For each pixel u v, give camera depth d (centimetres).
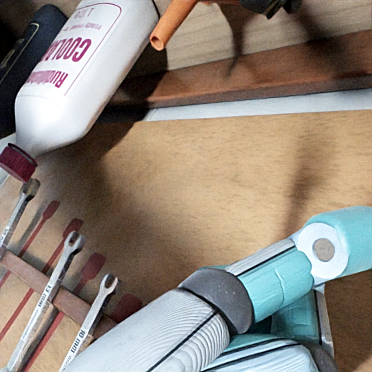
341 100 31.1
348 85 30.1
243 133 34.6
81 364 8.1
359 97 30.1
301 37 34.3
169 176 38.8
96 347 8.4
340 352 21.2
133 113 53.5
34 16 51.3
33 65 50.2
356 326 21.3
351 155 26.4
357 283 22.3
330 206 25.7
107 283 32.1
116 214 41.8
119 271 36.9
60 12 50.2
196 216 33.5
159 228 36.0
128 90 53.4
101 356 8.0
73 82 38.0
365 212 10.7
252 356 8.3
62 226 48.4
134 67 52.5
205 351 8.2
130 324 8.5
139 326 8.3
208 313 8.6
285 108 34.8
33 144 40.9
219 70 41.0
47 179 58.4
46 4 50.5
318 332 9.6
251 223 29.3
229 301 9.0
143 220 38.2
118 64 40.0
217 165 34.8
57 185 55.0
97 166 49.8
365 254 10.5
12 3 55.6
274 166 30.4
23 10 55.6
